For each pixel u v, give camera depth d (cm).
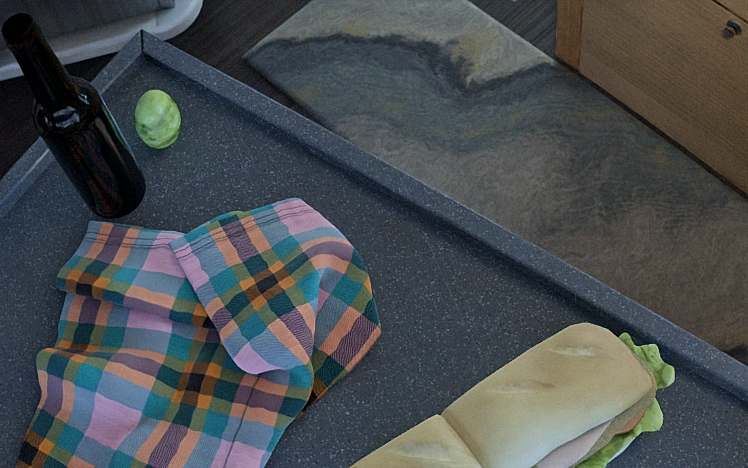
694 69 170.8
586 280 78.2
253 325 77.4
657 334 75.4
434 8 211.9
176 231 86.1
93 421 78.2
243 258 82.0
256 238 83.0
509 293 80.0
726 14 154.1
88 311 82.8
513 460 65.9
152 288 81.6
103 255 84.7
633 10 172.7
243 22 216.9
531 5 210.4
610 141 192.2
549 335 78.0
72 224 87.6
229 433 75.2
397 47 208.1
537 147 193.3
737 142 175.3
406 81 203.8
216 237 83.1
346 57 208.3
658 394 74.8
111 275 82.6
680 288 176.6
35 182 90.2
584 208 186.1
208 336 80.7
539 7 210.0
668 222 182.8
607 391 67.2
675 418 73.7
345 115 201.6
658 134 192.5
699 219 182.4
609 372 67.6
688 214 183.1
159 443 75.5
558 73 200.8
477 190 190.4
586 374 67.5
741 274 176.3
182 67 92.4
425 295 80.8
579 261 181.3
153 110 85.6
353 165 85.4
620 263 180.2
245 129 90.2
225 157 89.0
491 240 80.7
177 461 74.8
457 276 81.2
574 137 193.4
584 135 193.4
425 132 197.6
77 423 78.3
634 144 191.3
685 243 180.5
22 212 88.9
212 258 82.2
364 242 83.6
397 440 68.0
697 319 173.5
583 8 184.0
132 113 92.5
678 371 75.4
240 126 90.4
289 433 76.7
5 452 78.3
